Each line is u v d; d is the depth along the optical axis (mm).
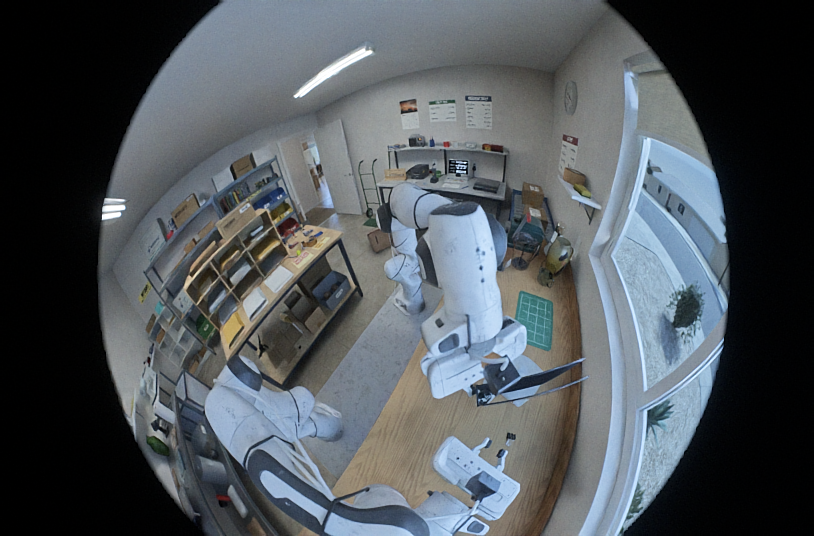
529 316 784
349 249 3013
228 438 106
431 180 2272
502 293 912
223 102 476
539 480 292
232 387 207
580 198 599
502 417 513
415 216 451
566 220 1067
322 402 780
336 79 1359
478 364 273
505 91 1389
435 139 2282
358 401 788
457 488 358
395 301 1212
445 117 1991
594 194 611
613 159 376
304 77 964
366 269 2591
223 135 1018
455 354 267
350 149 3032
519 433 452
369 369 911
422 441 502
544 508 185
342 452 598
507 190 2255
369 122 2496
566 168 737
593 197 614
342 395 811
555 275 895
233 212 946
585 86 406
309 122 2690
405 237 777
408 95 1954
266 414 321
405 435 522
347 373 900
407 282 957
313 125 2804
